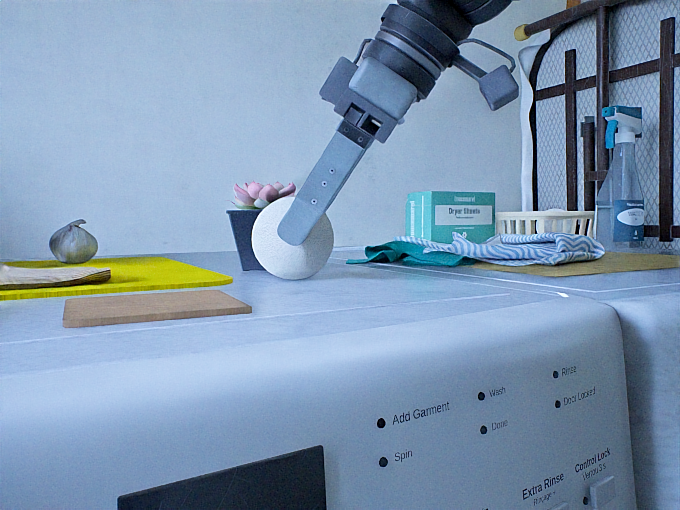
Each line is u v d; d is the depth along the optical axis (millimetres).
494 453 274
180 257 789
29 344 256
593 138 1172
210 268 615
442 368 258
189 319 307
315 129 1176
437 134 1332
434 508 249
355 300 373
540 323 312
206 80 1061
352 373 232
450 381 259
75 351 241
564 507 300
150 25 1008
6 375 207
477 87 1384
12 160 917
